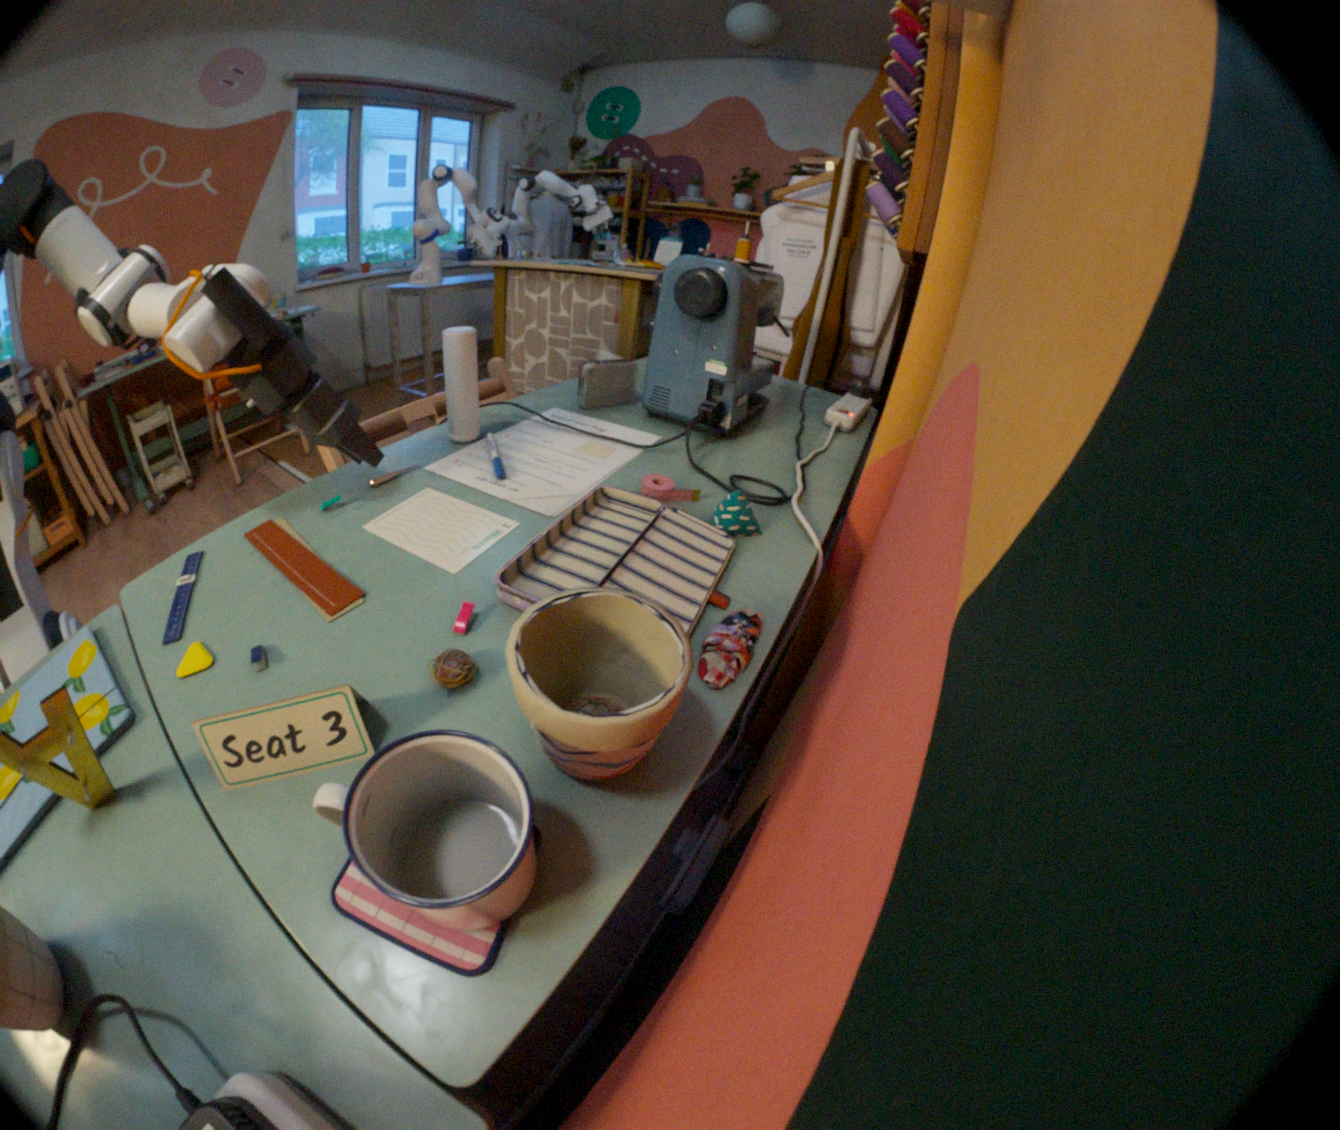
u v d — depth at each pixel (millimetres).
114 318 299
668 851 911
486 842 240
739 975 149
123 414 1617
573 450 668
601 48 2483
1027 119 145
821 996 79
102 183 817
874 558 512
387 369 3236
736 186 3112
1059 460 91
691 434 769
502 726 313
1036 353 125
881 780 140
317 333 2593
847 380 1345
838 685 358
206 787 224
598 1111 157
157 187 1133
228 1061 96
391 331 2421
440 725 306
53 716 141
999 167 251
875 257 1068
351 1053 130
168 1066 71
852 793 165
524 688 228
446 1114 117
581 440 699
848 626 487
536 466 618
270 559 411
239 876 188
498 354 2646
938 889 67
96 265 261
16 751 113
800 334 1210
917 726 132
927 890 71
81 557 1287
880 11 1227
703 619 421
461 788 247
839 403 953
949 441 273
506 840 243
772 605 446
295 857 210
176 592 351
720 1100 75
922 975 53
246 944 157
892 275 1071
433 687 330
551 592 423
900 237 456
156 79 656
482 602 408
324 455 651
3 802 116
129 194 1008
